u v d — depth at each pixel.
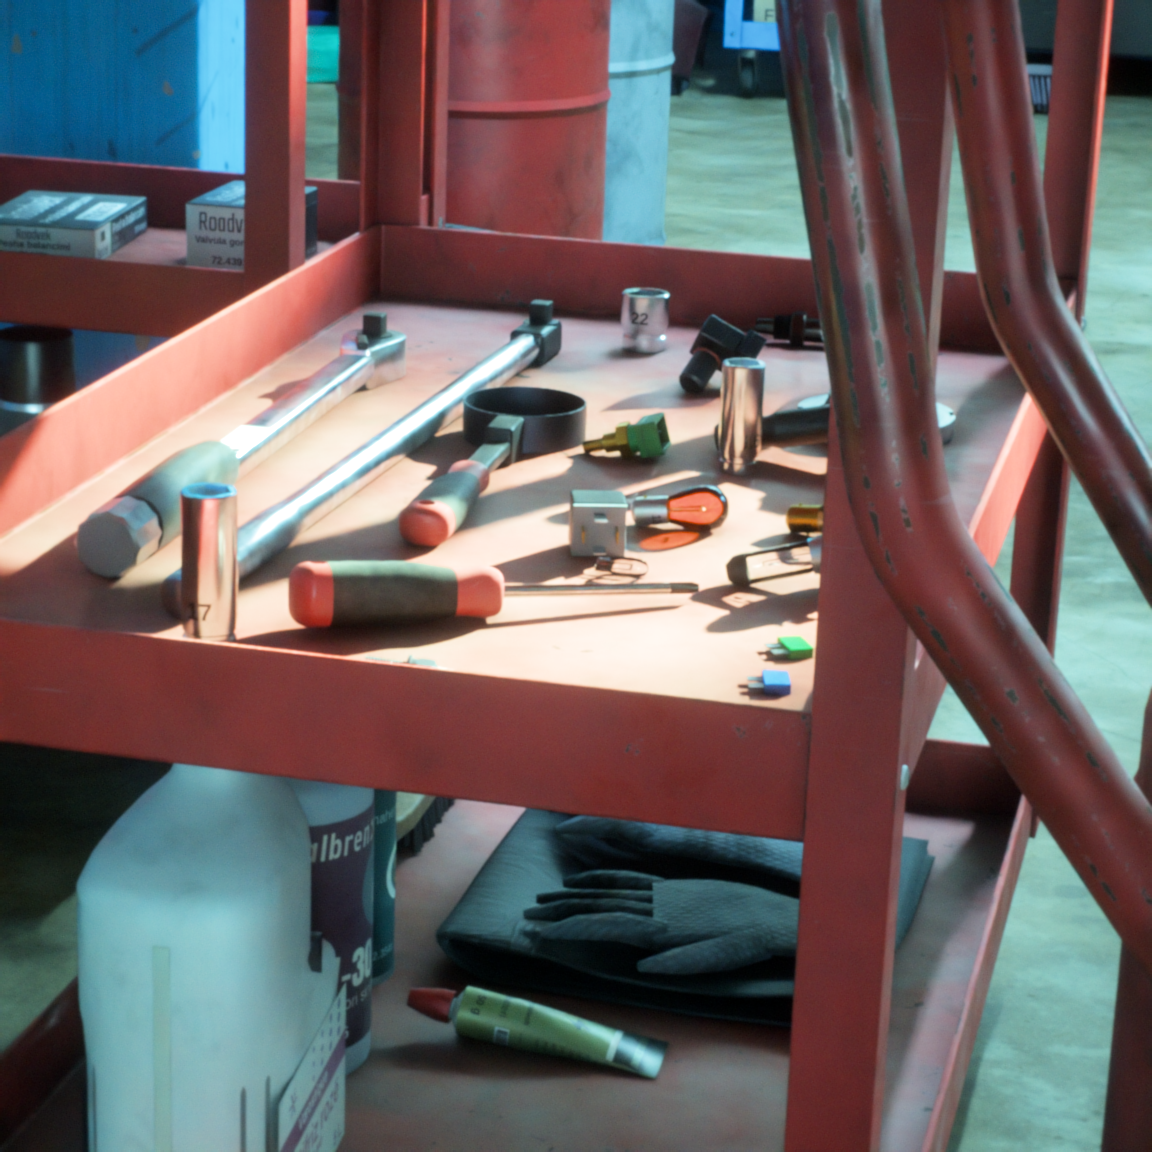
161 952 1.336
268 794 1.401
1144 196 5.220
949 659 0.612
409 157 2.036
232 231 2.351
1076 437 0.826
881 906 1.138
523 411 1.737
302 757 1.185
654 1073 1.667
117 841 1.366
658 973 1.758
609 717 1.147
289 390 1.793
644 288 1.935
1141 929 0.629
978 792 2.064
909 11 1.037
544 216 4.003
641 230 4.465
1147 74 6.814
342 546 1.487
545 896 1.814
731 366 1.623
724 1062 1.687
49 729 1.210
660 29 4.399
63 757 2.430
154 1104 1.361
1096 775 0.618
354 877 1.614
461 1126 1.603
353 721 1.175
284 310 1.869
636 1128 1.607
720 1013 1.739
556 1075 1.664
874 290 0.589
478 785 1.169
